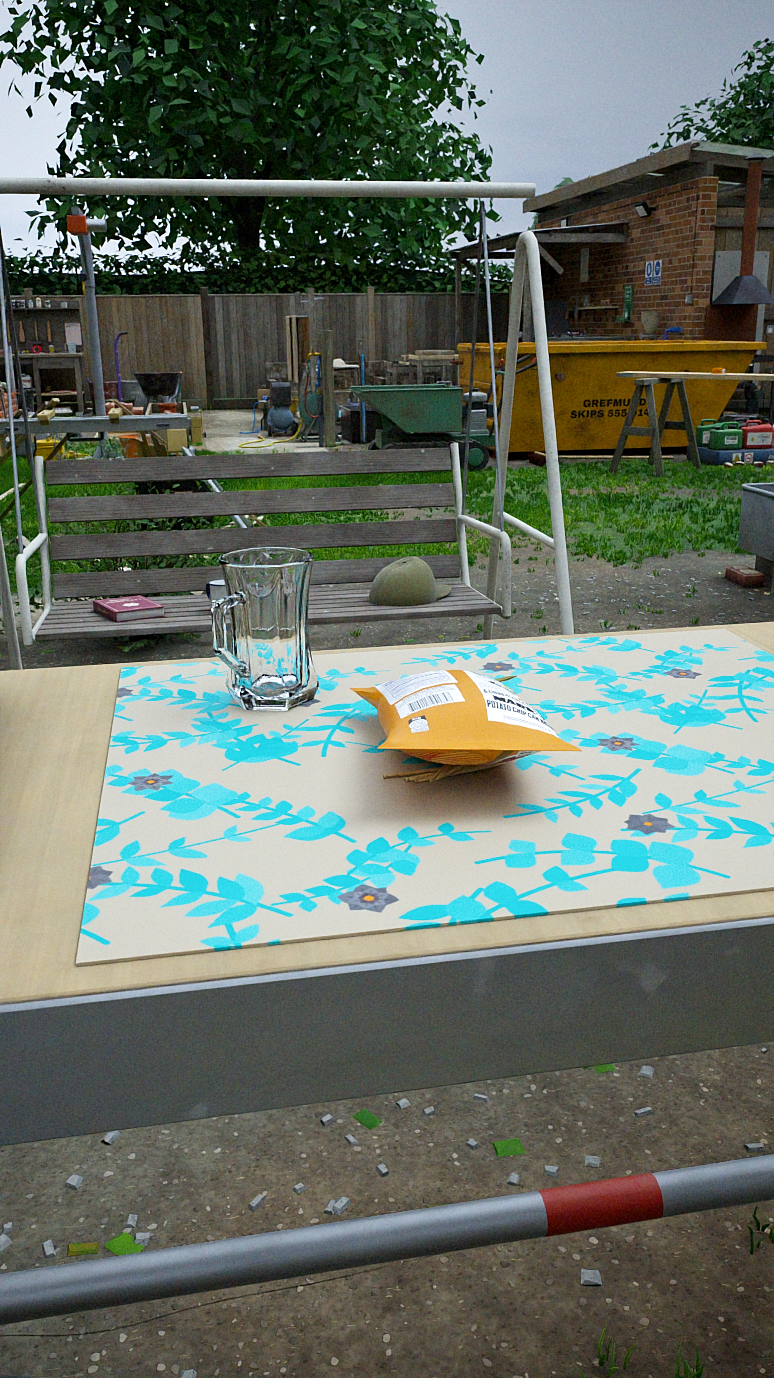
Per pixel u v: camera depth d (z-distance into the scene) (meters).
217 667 0.873
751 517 5.267
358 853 0.563
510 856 0.558
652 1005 0.505
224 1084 0.475
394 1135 1.708
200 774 0.665
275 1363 1.336
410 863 0.552
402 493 3.352
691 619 4.640
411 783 0.648
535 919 0.502
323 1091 0.486
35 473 3.187
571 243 15.152
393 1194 1.592
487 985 0.485
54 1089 0.460
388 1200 1.581
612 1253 1.488
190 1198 1.589
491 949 0.482
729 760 0.676
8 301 2.826
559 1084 1.818
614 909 0.510
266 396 13.067
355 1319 1.394
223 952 0.479
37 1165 1.655
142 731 0.737
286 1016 0.471
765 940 0.506
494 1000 0.488
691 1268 1.463
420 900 0.516
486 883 0.531
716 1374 1.315
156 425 6.076
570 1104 1.771
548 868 0.545
